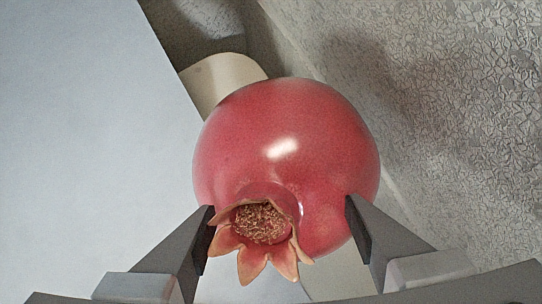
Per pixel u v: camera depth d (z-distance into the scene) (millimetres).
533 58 65
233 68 287
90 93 196
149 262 82
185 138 237
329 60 189
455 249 71
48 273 223
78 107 197
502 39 72
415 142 147
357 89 176
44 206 213
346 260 242
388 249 80
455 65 96
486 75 85
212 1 270
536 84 68
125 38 186
